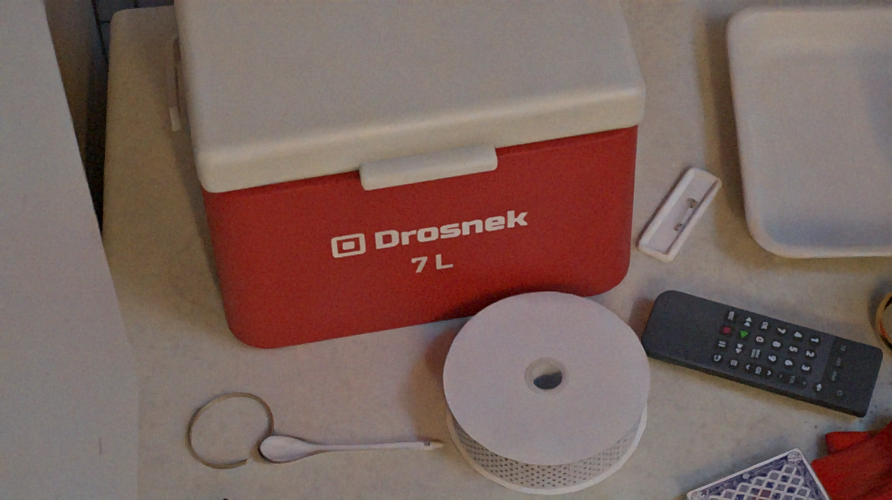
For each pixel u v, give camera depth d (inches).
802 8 65.77
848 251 60.04
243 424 58.90
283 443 58.28
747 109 63.56
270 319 59.06
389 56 55.04
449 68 54.72
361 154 54.16
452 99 54.08
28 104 29.50
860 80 65.62
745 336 59.00
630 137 56.04
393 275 58.45
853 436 57.39
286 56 55.17
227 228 55.89
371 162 54.42
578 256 59.27
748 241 62.09
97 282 35.01
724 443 57.97
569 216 57.75
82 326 33.02
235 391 59.57
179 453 58.39
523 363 57.97
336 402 59.24
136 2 73.70
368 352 60.21
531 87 54.23
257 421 58.94
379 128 53.74
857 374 58.13
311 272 57.70
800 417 58.38
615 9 55.86
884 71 65.81
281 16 56.04
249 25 55.89
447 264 58.49
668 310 59.66
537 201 56.98
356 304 59.22
